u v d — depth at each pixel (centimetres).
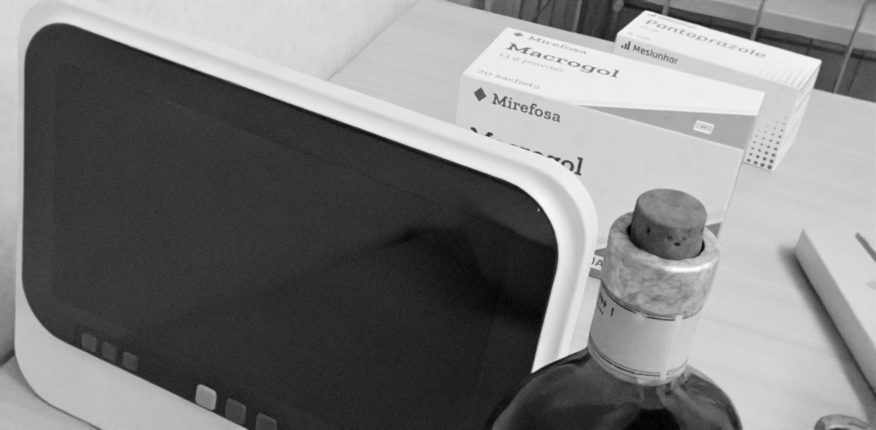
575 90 57.9
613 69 60.7
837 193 72.2
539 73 59.2
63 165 42.7
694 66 73.2
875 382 55.1
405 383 38.5
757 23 93.1
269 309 40.3
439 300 36.7
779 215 69.0
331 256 38.2
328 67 80.8
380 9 88.1
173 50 38.9
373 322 38.3
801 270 64.0
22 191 44.3
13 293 51.5
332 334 39.3
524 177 34.2
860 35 92.0
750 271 63.4
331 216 37.6
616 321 26.3
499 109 58.3
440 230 35.8
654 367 26.5
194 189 40.1
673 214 25.1
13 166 48.8
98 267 43.7
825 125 80.5
